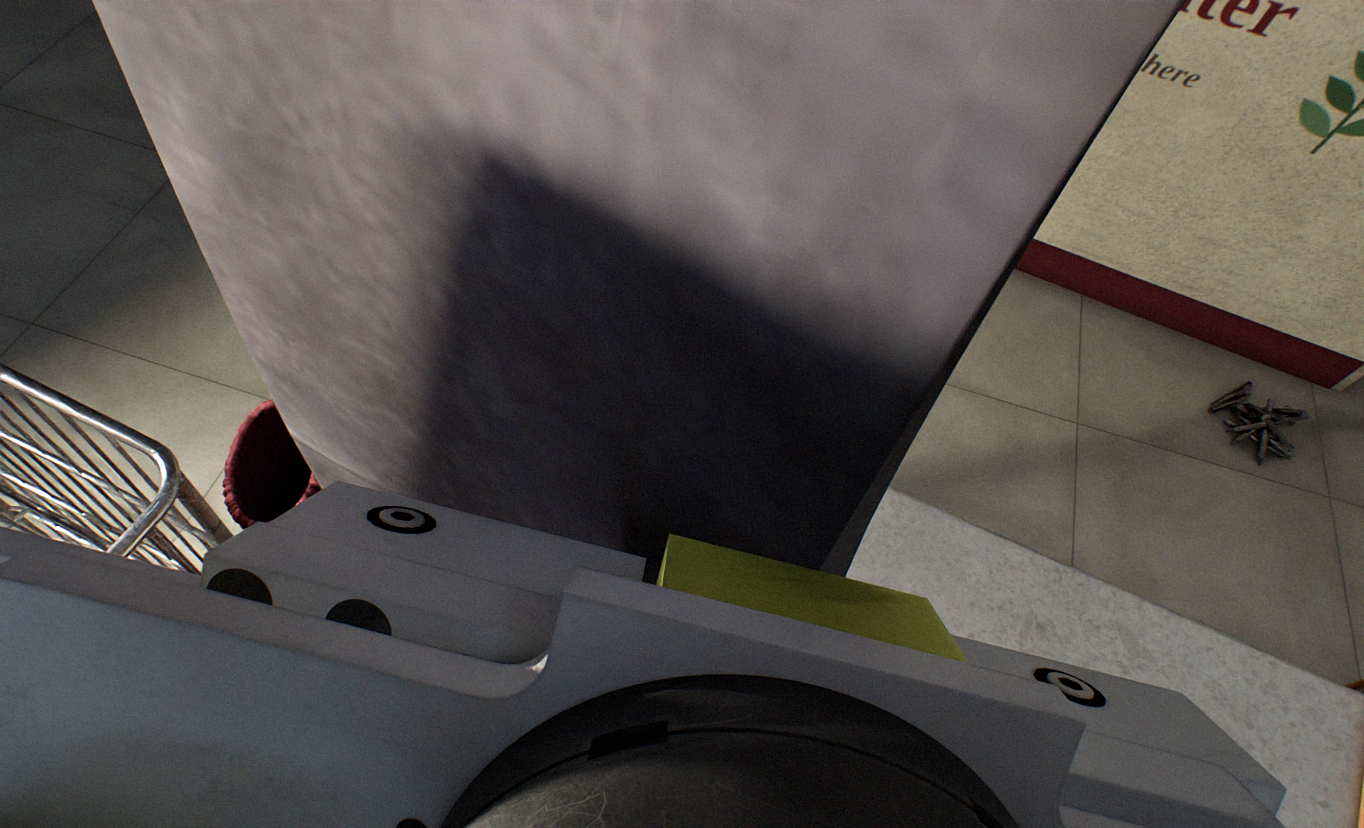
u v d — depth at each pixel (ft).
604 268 0.404
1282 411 4.946
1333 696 1.643
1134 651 1.655
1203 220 4.846
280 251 0.571
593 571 0.243
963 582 1.701
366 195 0.485
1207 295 5.192
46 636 0.236
